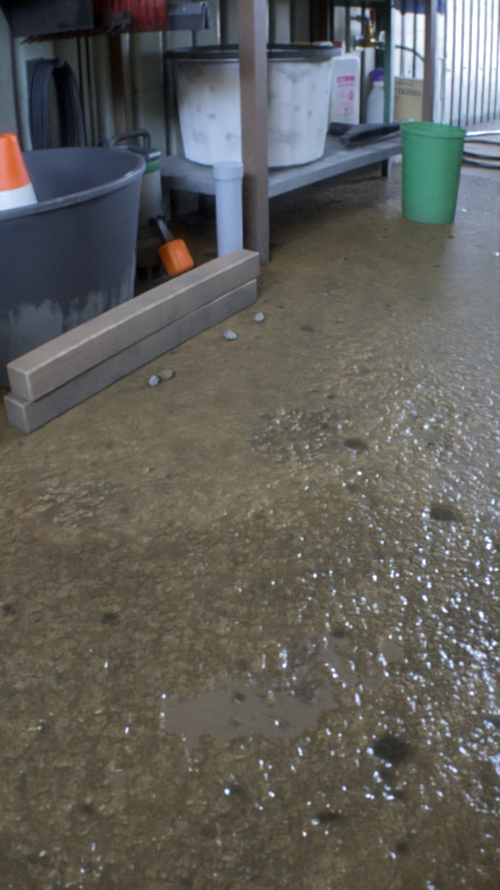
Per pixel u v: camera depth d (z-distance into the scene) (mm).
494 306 1372
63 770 585
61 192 1334
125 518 870
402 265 1554
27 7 1064
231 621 733
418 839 522
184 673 679
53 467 958
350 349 1215
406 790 564
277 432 1018
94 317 1130
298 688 662
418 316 1327
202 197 1938
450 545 817
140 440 1005
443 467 940
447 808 545
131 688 664
